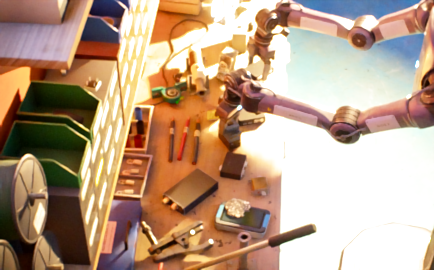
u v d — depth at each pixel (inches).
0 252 48.93
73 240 65.17
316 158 146.29
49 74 71.64
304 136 150.38
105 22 73.94
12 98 64.05
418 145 150.81
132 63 83.02
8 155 61.47
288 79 162.50
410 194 141.33
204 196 90.29
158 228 87.20
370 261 116.82
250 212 88.16
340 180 142.62
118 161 76.76
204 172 92.05
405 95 161.42
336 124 85.98
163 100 102.39
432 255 107.66
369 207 138.36
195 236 86.75
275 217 89.56
